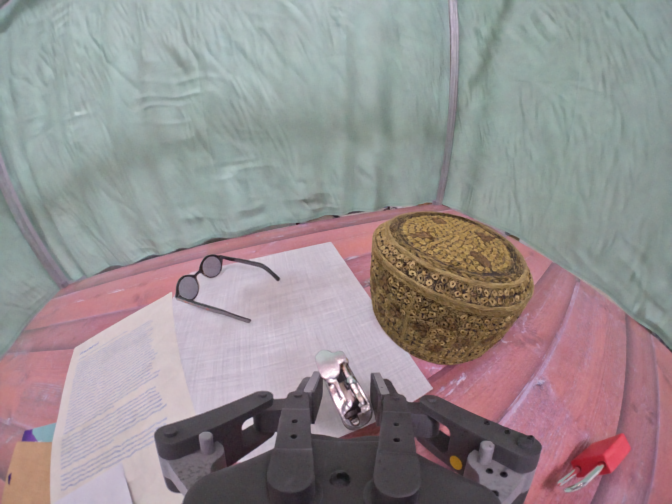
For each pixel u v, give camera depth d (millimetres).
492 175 407
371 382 109
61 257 208
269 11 193
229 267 314
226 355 167
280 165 408
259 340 188
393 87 383
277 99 321
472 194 494
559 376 101
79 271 266
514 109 278
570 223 232
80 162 166
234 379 145
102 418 63
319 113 373
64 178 158
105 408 73
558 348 128
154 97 200
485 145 395
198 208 382
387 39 291
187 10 123
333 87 340
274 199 448
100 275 285
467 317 106
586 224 194
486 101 336
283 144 380
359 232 427
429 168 555
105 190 232
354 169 485
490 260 128
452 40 297
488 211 455
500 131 337
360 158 468
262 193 429
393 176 542
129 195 275
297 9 201
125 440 59
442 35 301
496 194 417
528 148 291
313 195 474
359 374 155
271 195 441
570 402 73
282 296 250
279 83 300
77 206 208
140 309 211
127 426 71
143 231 332
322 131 402
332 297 247
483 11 181
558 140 212
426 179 574
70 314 158
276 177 420
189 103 247
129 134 210
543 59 149
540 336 151
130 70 143
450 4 220
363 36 278
